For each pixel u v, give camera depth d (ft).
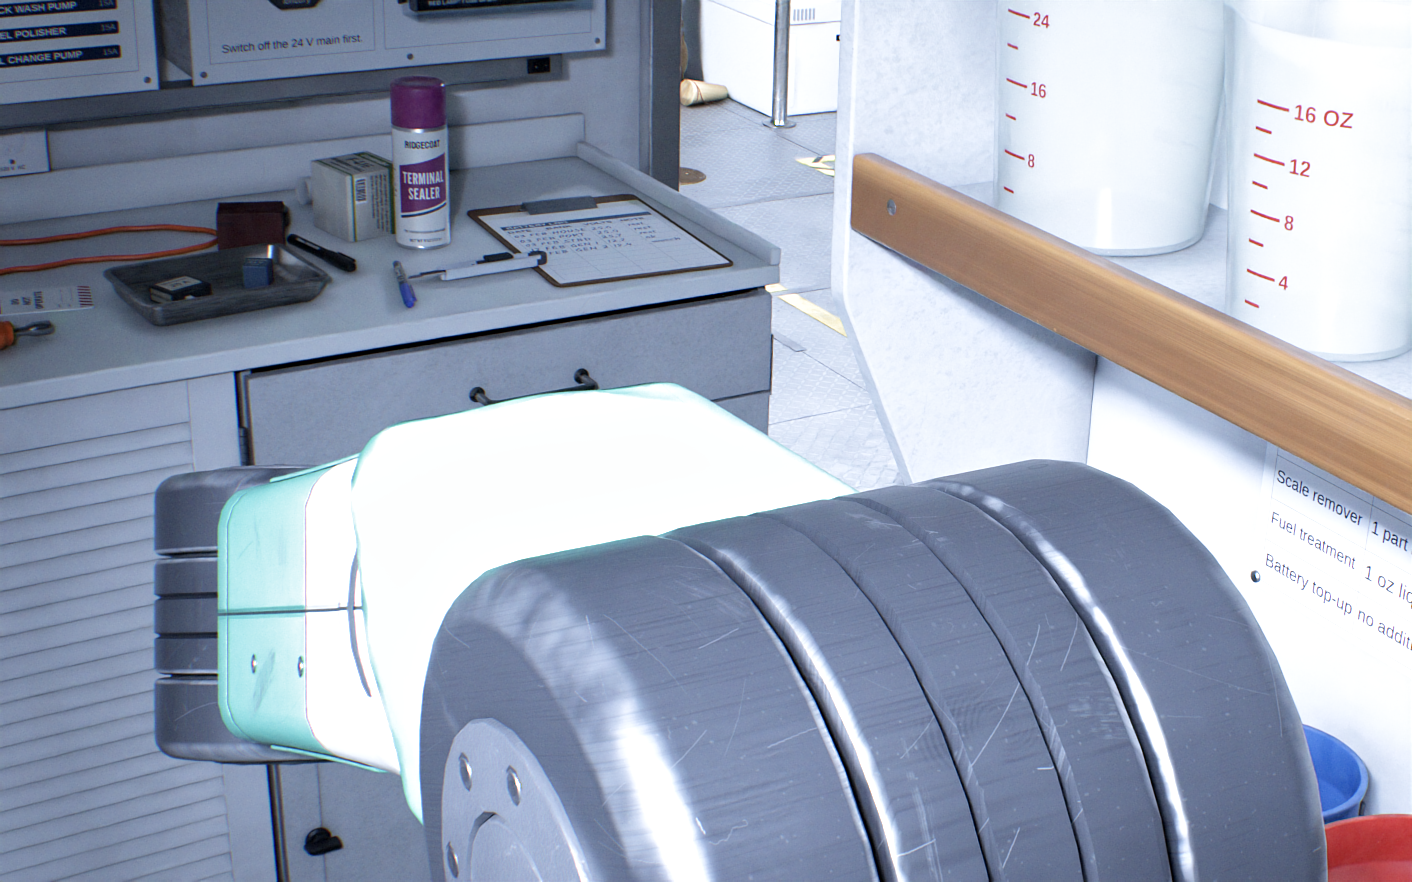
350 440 7.653
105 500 7.183
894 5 3.116
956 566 0.882
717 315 8.420
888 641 0.835
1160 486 3.550
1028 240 2.845
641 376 8.308
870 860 0.783
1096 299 2.749
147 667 7.495
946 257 3.008
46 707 7.318
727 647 0.809
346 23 8.407
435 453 1.121
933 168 3.267
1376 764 3.248
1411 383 2.630
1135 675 0.868
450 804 0.923
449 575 1.027
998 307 3.448
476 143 9.375
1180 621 0.892
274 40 8.256
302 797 8.060
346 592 1.186
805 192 19.305
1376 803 3.264
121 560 7.295
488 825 0.877
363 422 7.658
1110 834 0.835
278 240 8.138
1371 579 3.174
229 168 8.742
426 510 1.073
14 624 7.146
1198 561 0.920
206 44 8.101
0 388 6.779
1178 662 0.879
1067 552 0.903
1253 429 2.550
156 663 1.724
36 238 8.082
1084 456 3.688
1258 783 0.876
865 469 13.655
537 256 8.187
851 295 3.260
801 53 21.606
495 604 0.852
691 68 22.861
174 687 1.692
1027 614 0.867
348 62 8.470
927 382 3.414
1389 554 3.133
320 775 8.089
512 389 7.982
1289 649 3.363
